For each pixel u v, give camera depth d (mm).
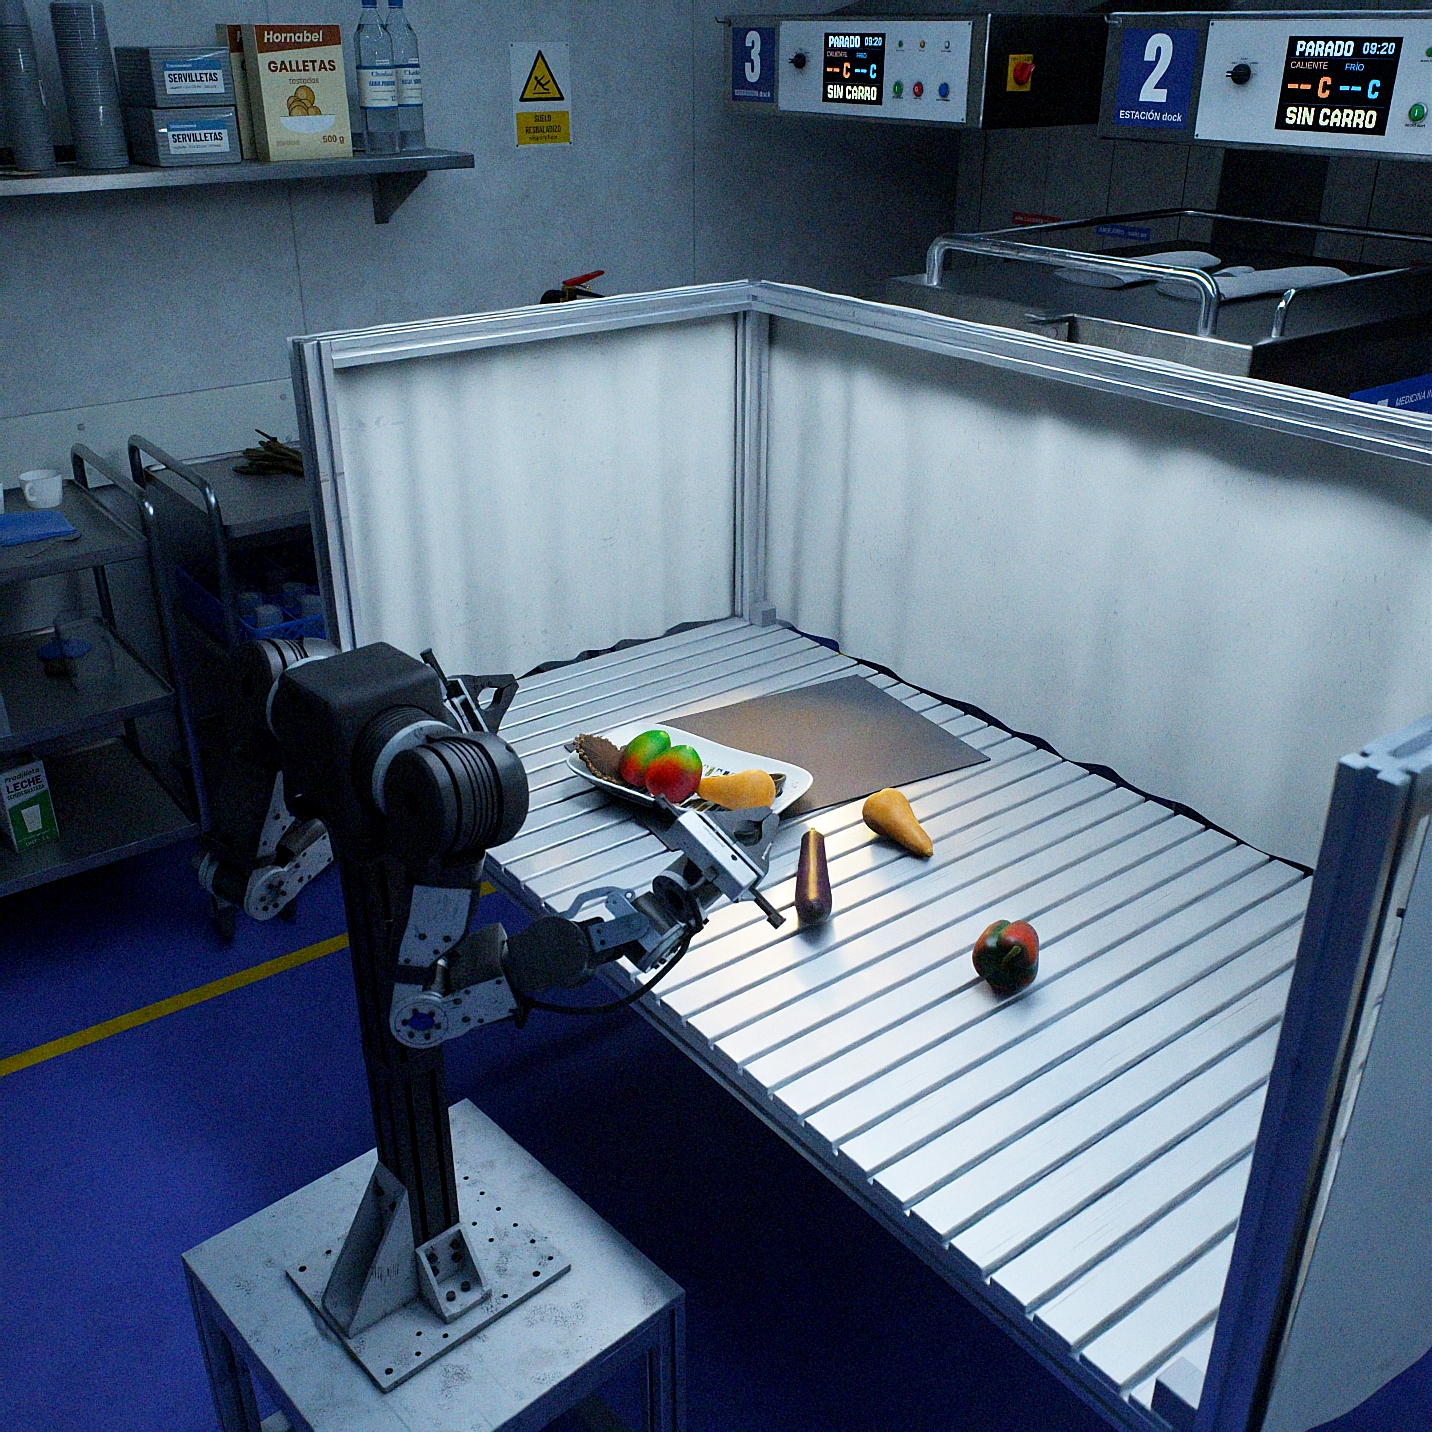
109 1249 2303
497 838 1244
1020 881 1883
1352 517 1727
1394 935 1771
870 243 4354
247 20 3077
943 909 1823
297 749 1334
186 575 3219
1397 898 900
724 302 2416
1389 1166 1039
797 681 2455
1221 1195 1379
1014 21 2838
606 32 3589
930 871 1913
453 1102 2616
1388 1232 1080
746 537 2629
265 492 3045
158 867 3344
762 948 1755
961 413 2197
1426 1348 1212
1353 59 2254
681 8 3692
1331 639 1791
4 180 2646
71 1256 2290
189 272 3186
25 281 2994
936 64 2925
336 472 2087
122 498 3271
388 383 2151
